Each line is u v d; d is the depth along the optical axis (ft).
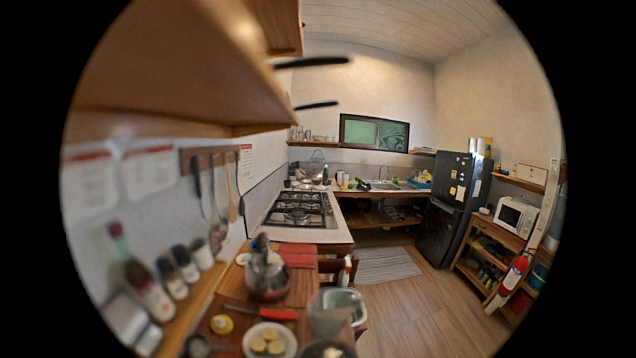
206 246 1.000
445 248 4.158
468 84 4.198
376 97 7.022
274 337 0.843
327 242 2.618
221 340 0.743
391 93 6.953
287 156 7.408
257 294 1.304
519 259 1.160
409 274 4.550
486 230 2.893
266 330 0.902
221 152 1.653
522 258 1.079
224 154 1.712
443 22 2.734
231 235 2.008
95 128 0.213
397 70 6.628
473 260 3.667
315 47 6.396
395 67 6.590
